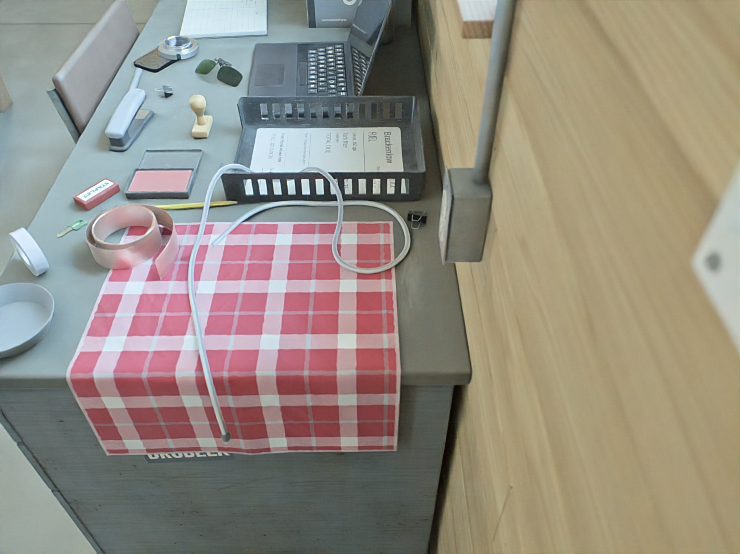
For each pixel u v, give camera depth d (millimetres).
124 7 1564
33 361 842
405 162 1169
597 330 389
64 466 1007
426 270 969
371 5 1299
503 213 646
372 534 1201
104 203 1086
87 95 1358
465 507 905
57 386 840
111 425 898
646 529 323
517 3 582
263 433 916
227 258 985
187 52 1457
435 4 1225
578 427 424
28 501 1487
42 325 884
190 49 1468
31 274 961
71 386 833
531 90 536
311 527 1176
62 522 1452
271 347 859
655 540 313
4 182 2387
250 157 1179
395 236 1026
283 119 1251
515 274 597
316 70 1402
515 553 605
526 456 561
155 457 989
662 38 302
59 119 2713
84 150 1202
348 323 890
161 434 917
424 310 910
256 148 1198
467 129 863
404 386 867
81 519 1140
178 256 988
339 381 833
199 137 1230
